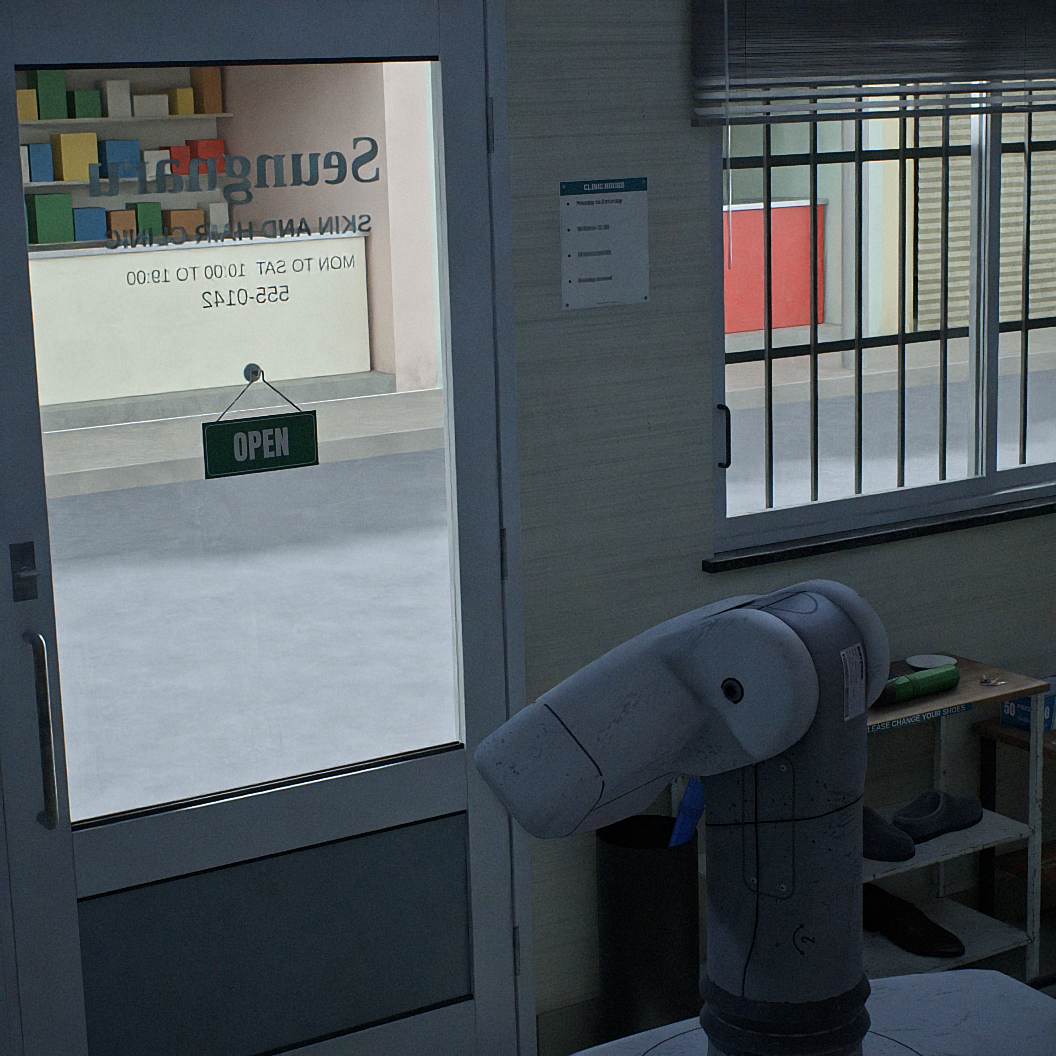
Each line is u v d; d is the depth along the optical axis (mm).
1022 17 4544
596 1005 4378
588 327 4127
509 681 4146
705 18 4123
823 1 4253
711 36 4133
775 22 4199
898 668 4603
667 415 4258
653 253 4180
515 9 3936
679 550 4325
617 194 4110
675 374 4253
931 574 4699
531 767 771
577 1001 4364
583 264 4094
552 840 4268
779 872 810
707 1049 885
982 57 4505
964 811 4537
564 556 4179
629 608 4281
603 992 4258
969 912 4719
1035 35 4563
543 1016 4311
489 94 3926
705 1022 838
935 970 4432
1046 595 4898
